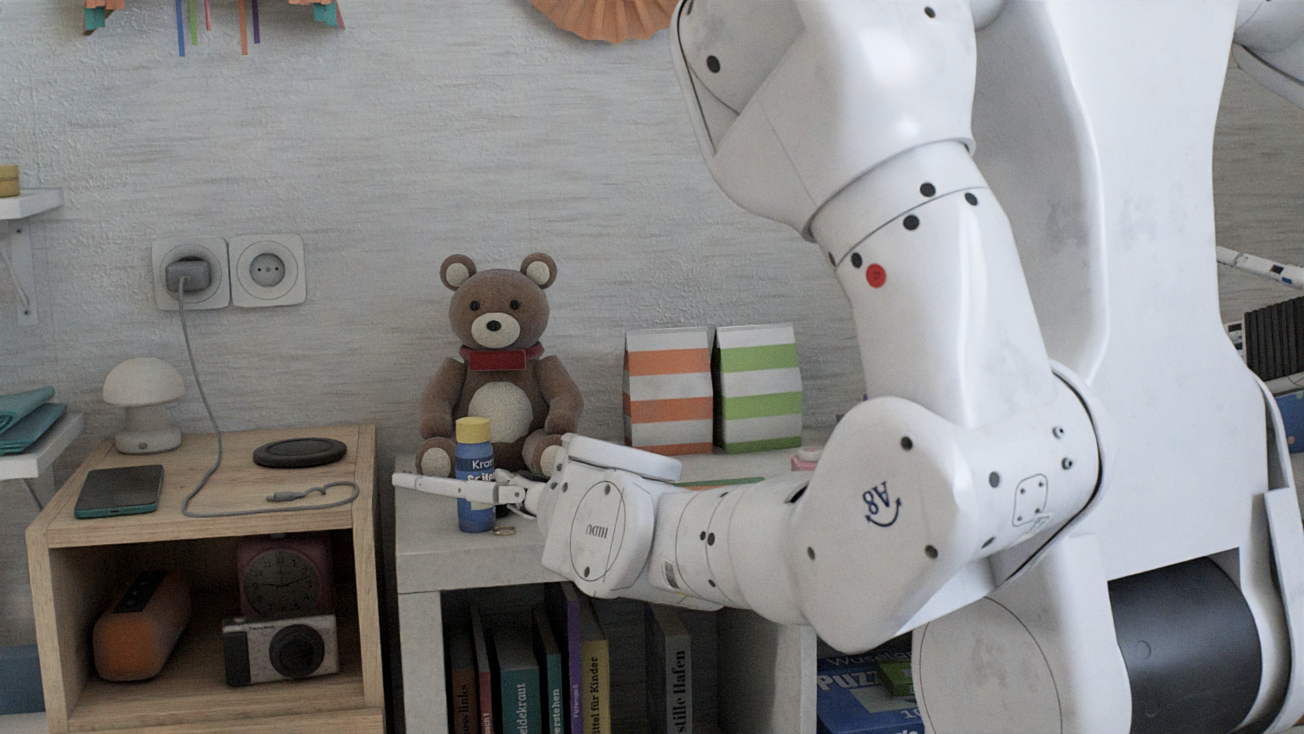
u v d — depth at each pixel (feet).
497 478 3.989
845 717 4.829
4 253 4.720
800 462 4.718
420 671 4.197
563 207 5.295
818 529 2.298
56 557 4.100
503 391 4.897
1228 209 5.788
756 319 5.510
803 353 5.570
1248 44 3.073
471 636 5.221
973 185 2.175
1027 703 2.677
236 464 4.689
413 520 4.447
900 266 2.135
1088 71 2.620
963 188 2.159
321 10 4.819
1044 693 2.633
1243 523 2.875
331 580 4.924
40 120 4.905
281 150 5.074
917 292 2.127
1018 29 2.612
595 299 5.381
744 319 5.501
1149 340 2.721
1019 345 2.190
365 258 5.198
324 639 4.385
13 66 4.856
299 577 4.812
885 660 5.146
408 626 4.165
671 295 5.431
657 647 5.127
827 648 5.822
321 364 5.240
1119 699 2.598
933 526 2.088
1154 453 2.739
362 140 5.119
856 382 5.632
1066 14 2.589
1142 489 2.727
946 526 2.070
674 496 2.896
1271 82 3.090
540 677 5.001
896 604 2.194
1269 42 3.044
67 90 4.904
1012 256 2.200
